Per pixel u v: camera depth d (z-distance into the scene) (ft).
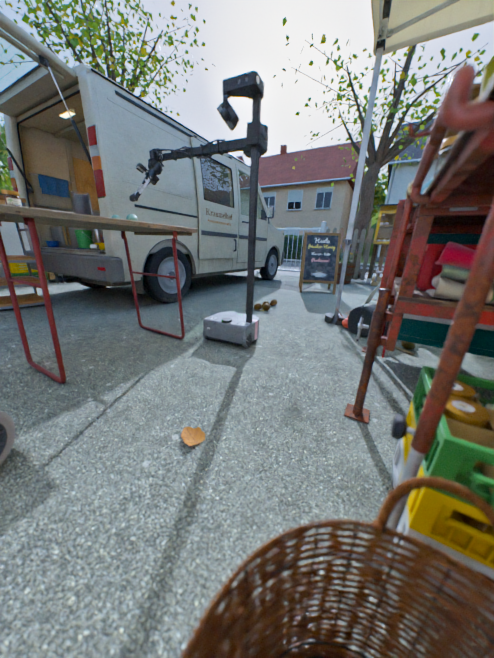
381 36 4.982
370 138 17.247
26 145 8.267
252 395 3.474
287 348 5.160
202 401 3.300
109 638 1.296
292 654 1.211
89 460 2.348
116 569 1.571
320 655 1.244
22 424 2.773
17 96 6.382
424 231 2.271
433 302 2.389
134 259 7.080
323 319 7.422
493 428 1.454
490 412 1.635
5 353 4.476
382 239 14.512
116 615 1.377
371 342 2.760
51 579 1.514
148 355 4.604
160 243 7.864
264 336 5.813
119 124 6.072
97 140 5.672
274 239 15.127
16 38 4.728
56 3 13.569
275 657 1.155
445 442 1.258
